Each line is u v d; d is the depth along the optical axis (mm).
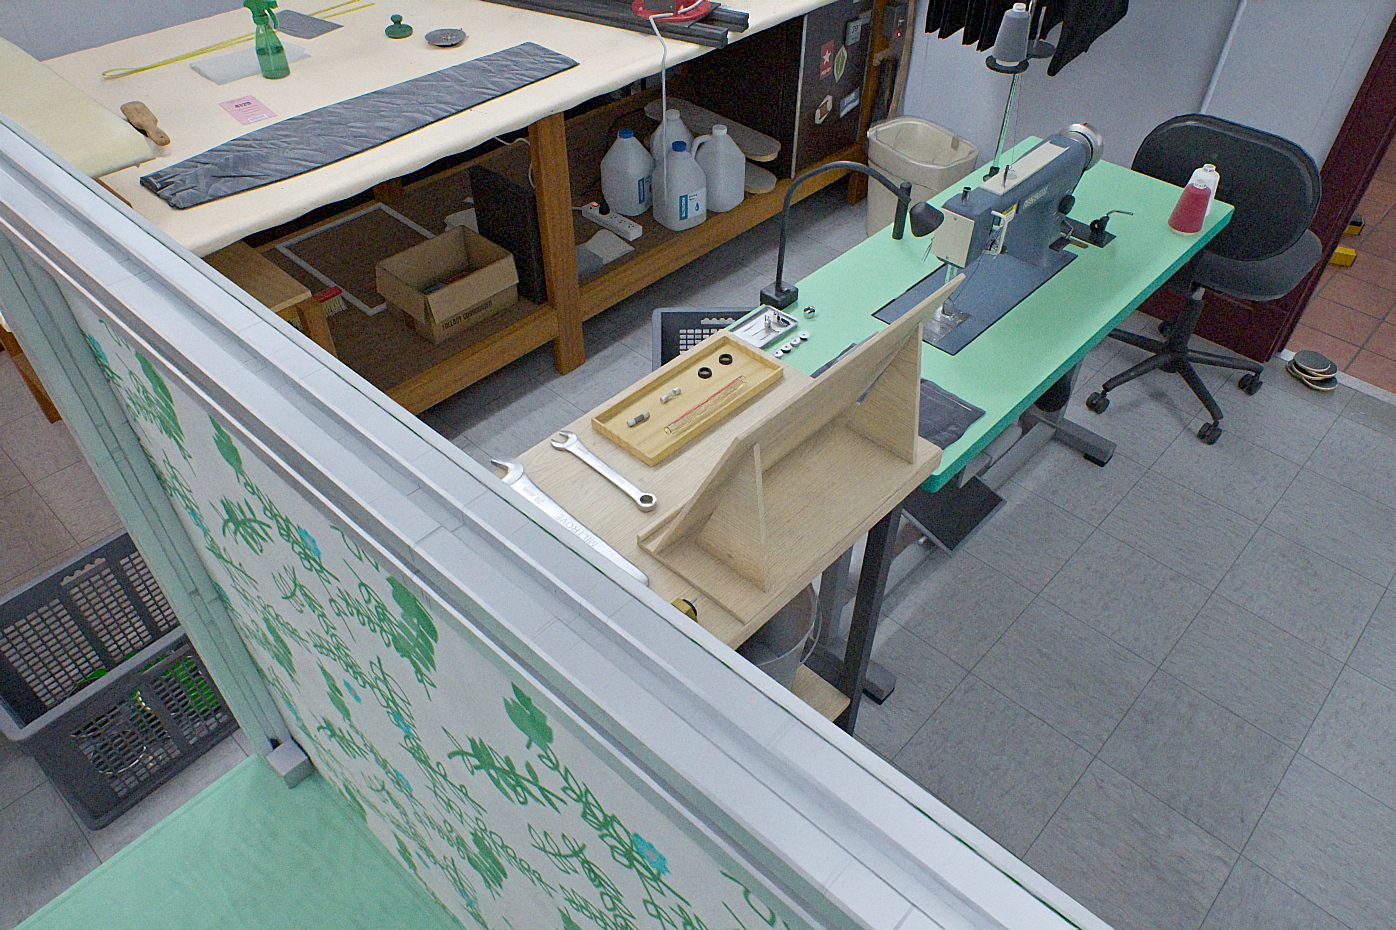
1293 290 2869
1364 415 2859
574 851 589
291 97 2305
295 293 2206
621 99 3840
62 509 2537
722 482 1184
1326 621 2310
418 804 868
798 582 1278
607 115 3733
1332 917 1811
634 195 3128
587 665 330
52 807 1945
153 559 955
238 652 1095
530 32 2619
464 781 695
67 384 813
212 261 2300
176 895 1119
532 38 2587
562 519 1339
